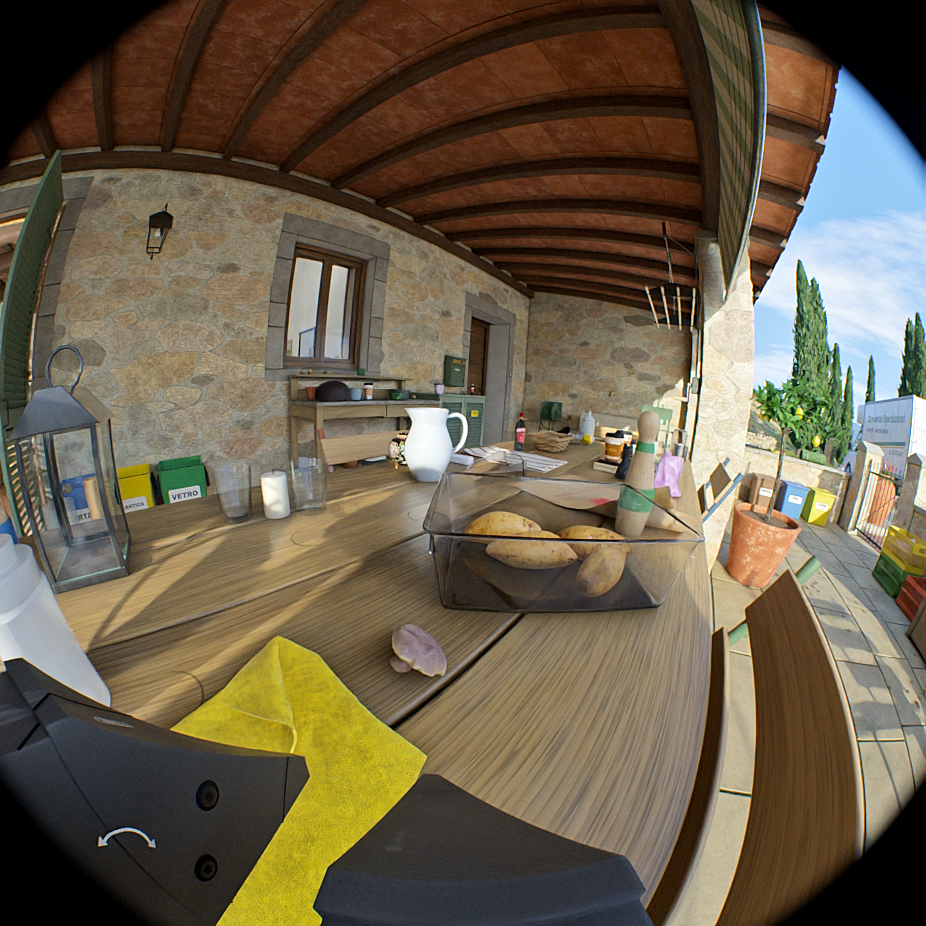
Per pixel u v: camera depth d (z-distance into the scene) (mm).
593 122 890
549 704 197
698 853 52
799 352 12022
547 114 870
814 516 2340
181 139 753
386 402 2548
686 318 3525
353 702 178
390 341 3128
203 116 629
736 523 1552
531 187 1833
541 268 3723
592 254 2798
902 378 5579
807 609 156
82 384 1022
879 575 1001
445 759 150
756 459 3132
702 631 256
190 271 1451
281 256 1982
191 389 1743
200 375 1776
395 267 2917
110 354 1159
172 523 403
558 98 775
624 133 890
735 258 829
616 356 4440
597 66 470
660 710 173
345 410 2297
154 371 1475
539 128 1078
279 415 2393
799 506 2491
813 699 84
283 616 268
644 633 269
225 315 1801
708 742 149
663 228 1648
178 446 1744
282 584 320
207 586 281
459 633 280
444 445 746
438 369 3787
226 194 1386
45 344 679
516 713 190
